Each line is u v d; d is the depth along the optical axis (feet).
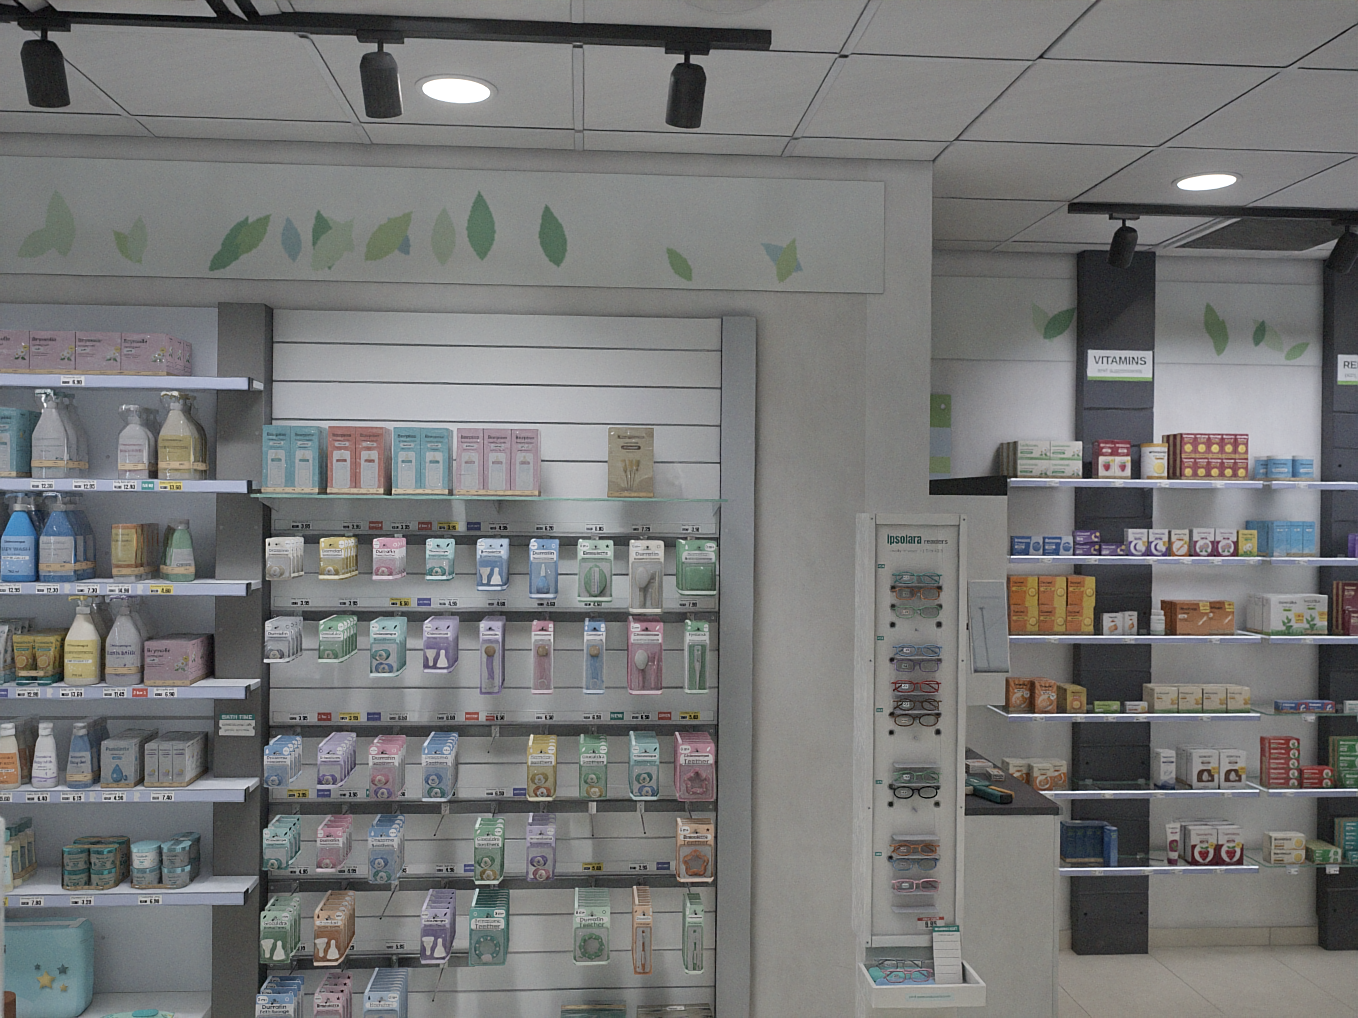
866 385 11.707
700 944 10.655
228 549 10.878
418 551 11.305
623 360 11.438
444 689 11.326
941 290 15.815
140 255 11.192
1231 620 15.544
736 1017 11.421
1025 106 10.122
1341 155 11.409
